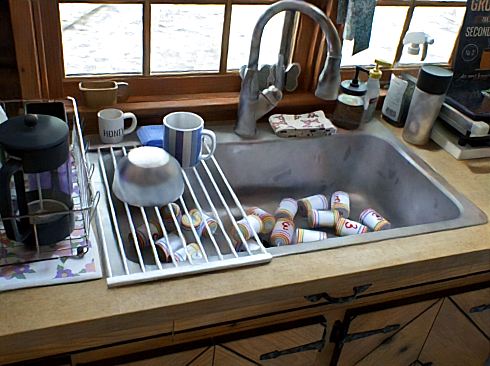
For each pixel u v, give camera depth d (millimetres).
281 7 1181
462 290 1169
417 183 1346
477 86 1508
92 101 1281
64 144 852
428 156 1395
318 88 1216
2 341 797
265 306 995
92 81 1300
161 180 1057
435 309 1160
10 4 1107
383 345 1173
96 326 844
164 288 903
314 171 1483
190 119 1212
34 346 824
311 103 1481
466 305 1194
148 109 1327
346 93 1407
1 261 911
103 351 920
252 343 1010
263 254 982
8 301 844
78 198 1079
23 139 818
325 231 1406
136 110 1318
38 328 807
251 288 924
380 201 1496
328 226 1395
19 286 866
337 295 1050
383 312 1098
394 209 1441
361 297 1082
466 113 1362
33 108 1143
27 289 869
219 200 1422
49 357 887
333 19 1375
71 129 1310
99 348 913
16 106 1251
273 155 1407
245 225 1225
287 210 1384
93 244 968
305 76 1494
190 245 1229
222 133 1379
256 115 1358
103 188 1124
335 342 1126
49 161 836
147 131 1282
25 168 827
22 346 816
